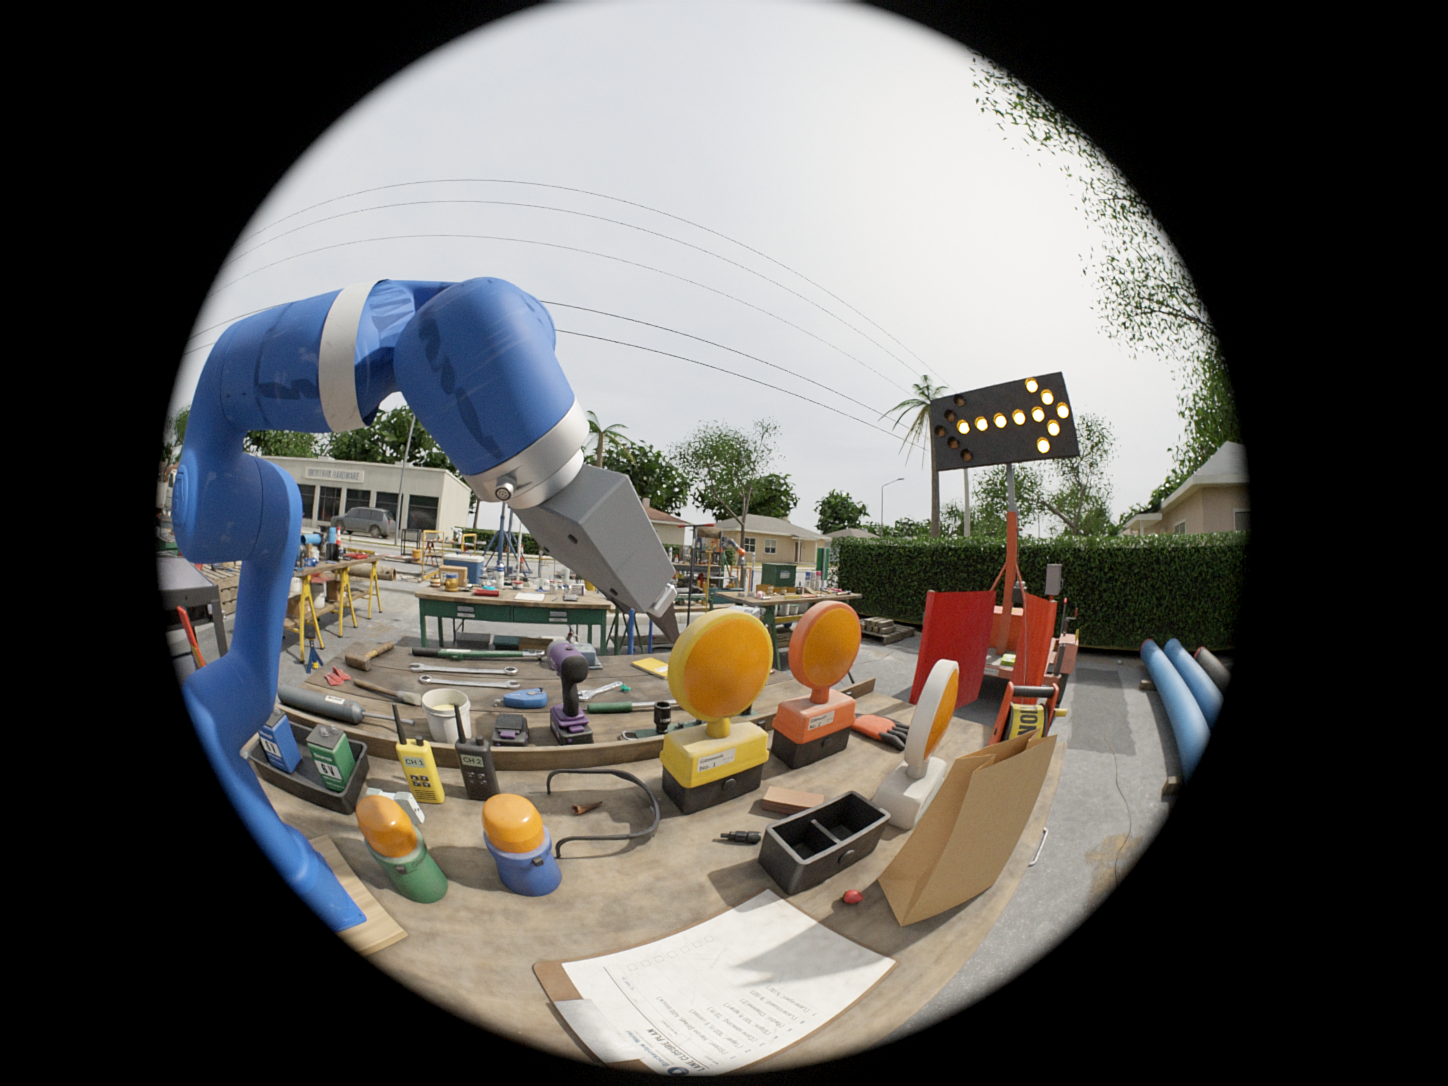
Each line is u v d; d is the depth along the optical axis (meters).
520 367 0.123
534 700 0.823
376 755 0.321
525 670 1.085
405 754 0.287
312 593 1.809
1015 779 0.183
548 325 0.158
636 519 0.184
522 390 0.128
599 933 0.169
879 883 0.235
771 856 0.298
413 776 0.285
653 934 0.181
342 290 0.072
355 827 0.145
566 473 0.175
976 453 2.445
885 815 0.315
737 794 0.482
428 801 0.289
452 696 0.627
